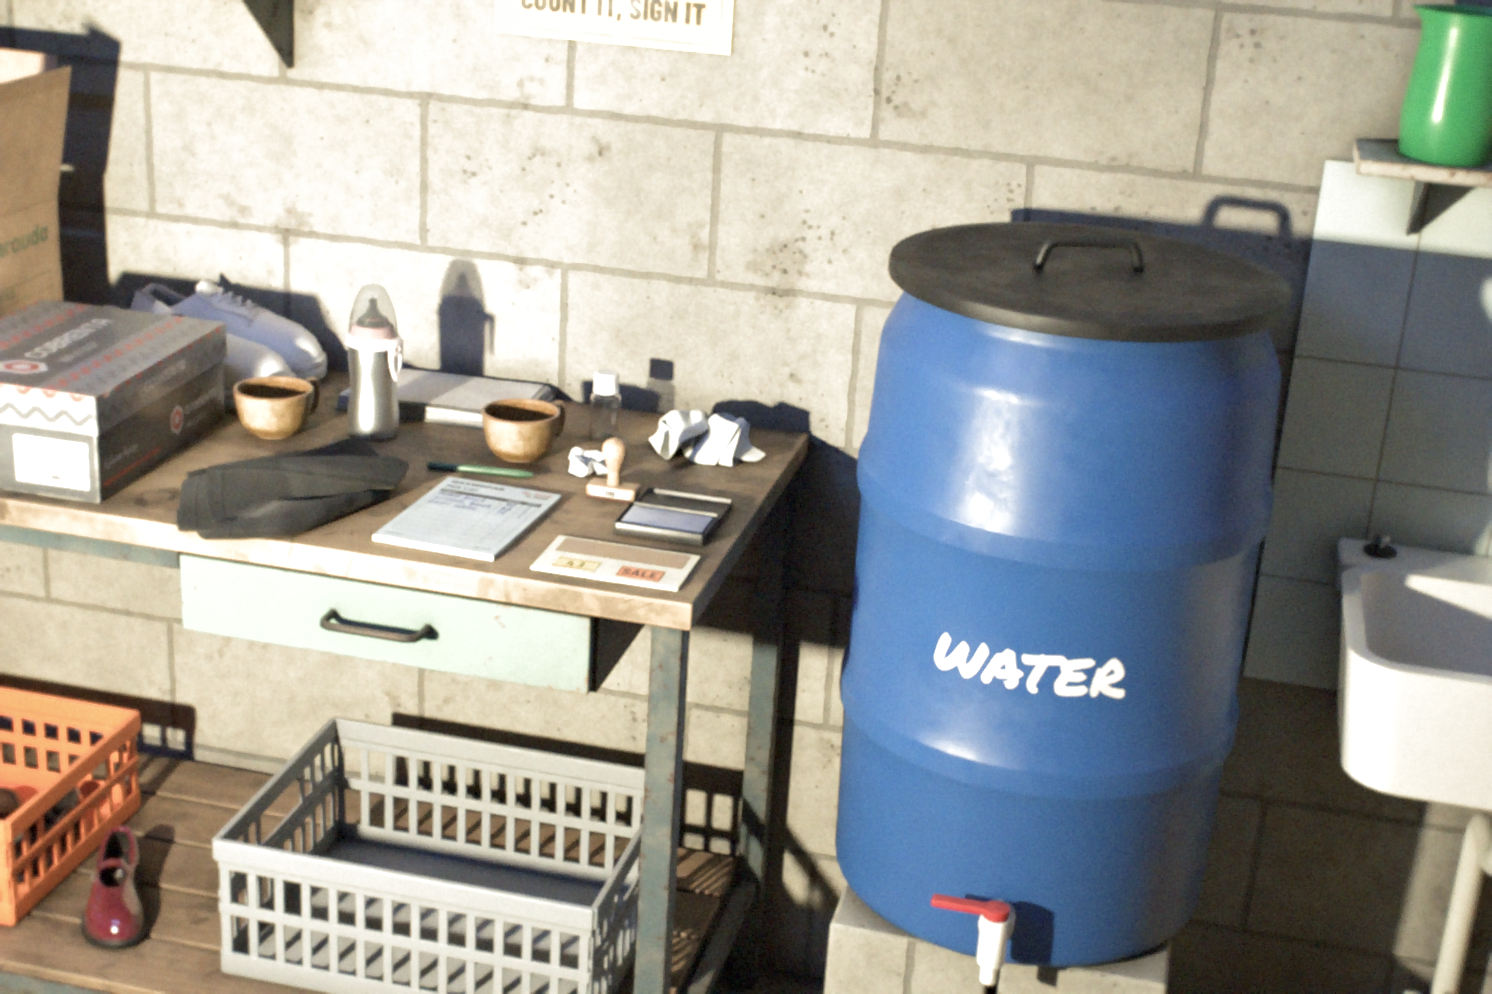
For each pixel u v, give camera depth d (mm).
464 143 2783
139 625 3167
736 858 3013
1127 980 2438
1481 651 2557
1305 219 2558
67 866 2850
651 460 2660
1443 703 2289
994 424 2224
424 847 2954
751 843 2974
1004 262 2372
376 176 2829
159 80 2857
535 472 2593
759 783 2938
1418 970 2859
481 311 2859
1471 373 2565
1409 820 2789
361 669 3100
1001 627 2287
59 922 2753
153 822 3008
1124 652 2285
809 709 2946
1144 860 2407
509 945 2753
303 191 2862
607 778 2844
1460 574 2567
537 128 2752
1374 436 2619
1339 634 2549
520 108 2748
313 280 2904
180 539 2363
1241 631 2412
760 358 2786
